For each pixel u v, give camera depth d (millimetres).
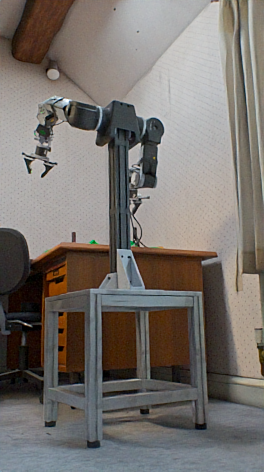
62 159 3525
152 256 2136
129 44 3055
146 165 1831
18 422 1728
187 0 2563
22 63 3531
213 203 2341
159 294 1533
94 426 1330
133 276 1665
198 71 2555
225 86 2159
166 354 2070
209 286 2325
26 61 3533
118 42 3096
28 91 3508
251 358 2004
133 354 1999
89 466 1146
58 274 2083
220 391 2157
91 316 1390
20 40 3290
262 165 1754
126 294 1468
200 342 1589
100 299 1416
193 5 2566
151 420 1704
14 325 2324
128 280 1590
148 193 3016
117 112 1759
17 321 2258
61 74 3664
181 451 1265
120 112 1766
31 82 3534
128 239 1713
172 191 2730
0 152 3318
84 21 3123
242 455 1210
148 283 2099
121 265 1639
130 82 3330
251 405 1958
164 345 2074
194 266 2229
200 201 2451
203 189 2433
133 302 1477
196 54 2586
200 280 2229
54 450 1309
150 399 1444
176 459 1189
